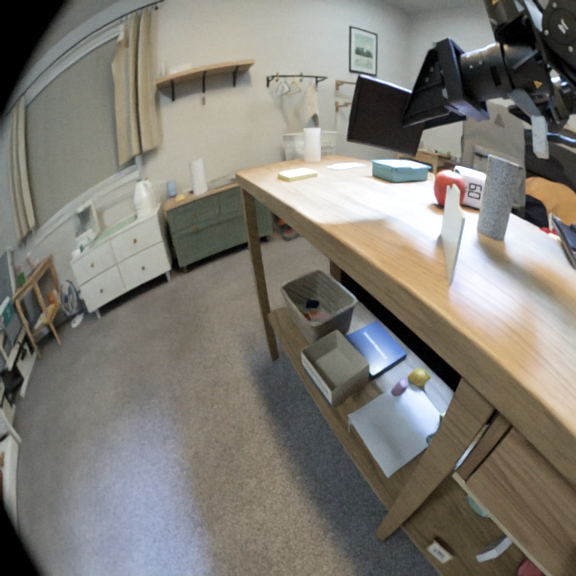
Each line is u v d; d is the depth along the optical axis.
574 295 0.205
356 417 0.650
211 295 1.507
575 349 0.142
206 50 1.234
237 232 1.843
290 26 1.507
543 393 0.118
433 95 0.228
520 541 0.153
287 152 1.934
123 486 0.548
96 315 1.308
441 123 0.271
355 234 0.282
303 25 1.559
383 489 0.510
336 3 1.548
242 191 0.716
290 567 0.512
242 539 0.555
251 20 1.287
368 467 0.554
